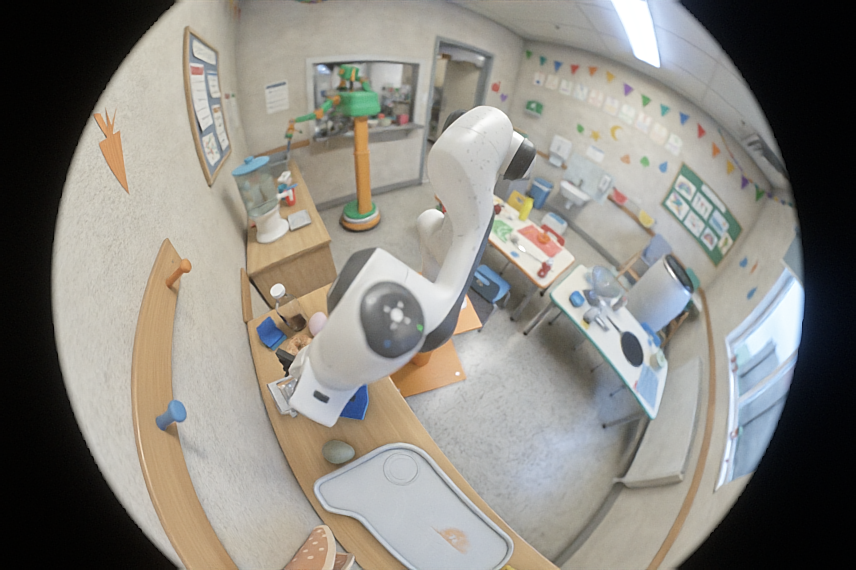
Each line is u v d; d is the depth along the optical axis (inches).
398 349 6.90
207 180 18.00
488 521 11.68
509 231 61.48
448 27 51.40
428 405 47.56
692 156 32.86
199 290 13.43
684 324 54.43
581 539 18.61
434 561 8.41
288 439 15.47
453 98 131.85
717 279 37.56
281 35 27.24
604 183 80.07
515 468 37.76
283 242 35.02
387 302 7.25
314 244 35.39
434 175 11.68
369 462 15.08
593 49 40.04
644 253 68.85
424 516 12.10
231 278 22.86
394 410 19.54
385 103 244.03
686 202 45.57
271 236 34.29
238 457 8.35
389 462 15.48
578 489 31.38
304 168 73.76
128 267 3.99
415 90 74.39
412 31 48.71
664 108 32.82
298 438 15.83
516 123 108.25
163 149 6.69
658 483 15.05
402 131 87.37
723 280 32.24
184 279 11.06
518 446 41.54
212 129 18.10
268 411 16.73
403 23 44.11
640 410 44.49
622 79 42.16
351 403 18.46
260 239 33.83
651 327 46.13
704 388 22.14
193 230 13.97
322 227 38.57
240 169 23.39
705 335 34.30
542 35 51.36
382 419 18.79
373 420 18.59
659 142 45.56
